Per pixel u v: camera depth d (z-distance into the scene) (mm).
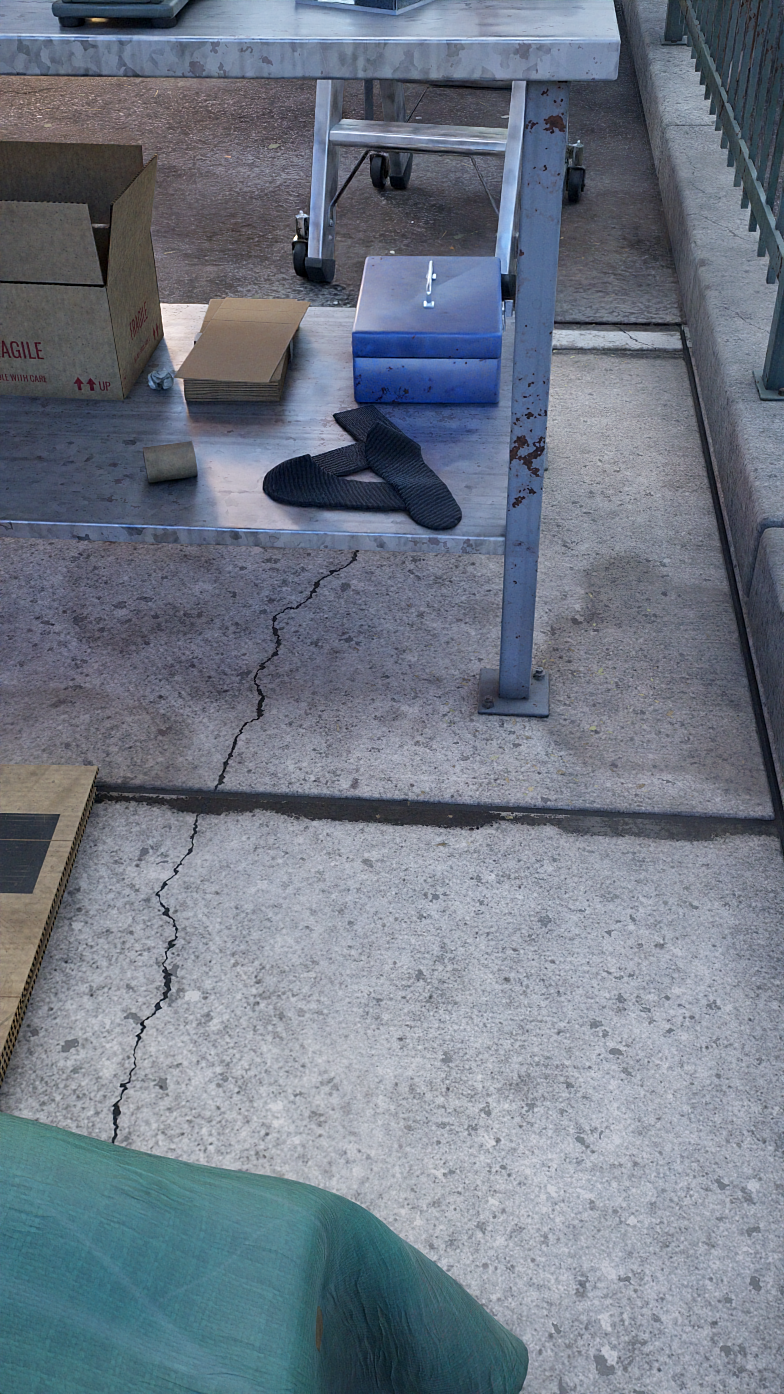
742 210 2692
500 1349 882
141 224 1808
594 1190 1139
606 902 1397
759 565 1741
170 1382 660
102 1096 1220
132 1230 677
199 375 1783
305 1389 691
